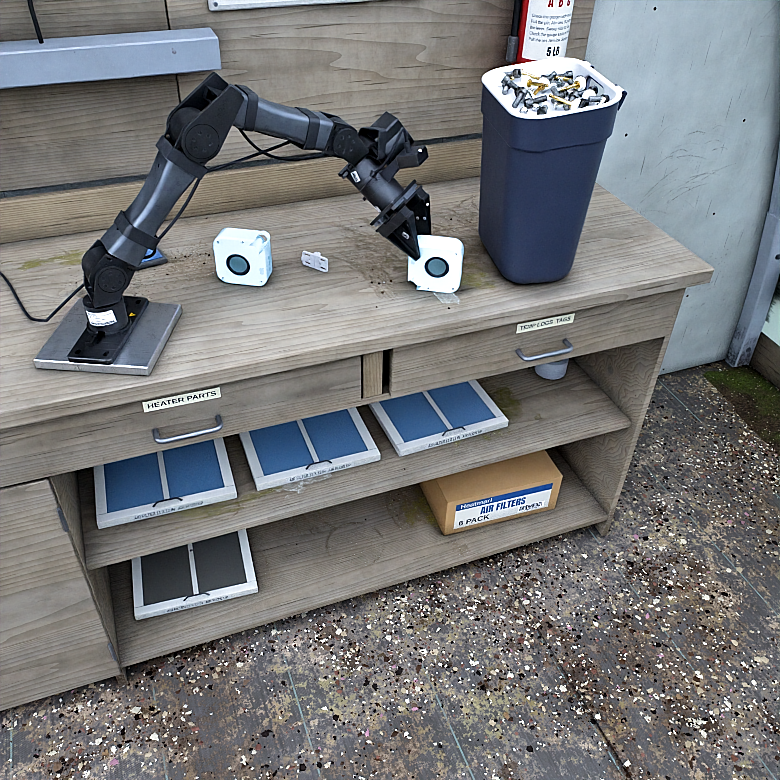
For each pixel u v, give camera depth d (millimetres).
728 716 1731
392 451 1776
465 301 1434
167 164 1156
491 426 1828
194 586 1840
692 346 2677
